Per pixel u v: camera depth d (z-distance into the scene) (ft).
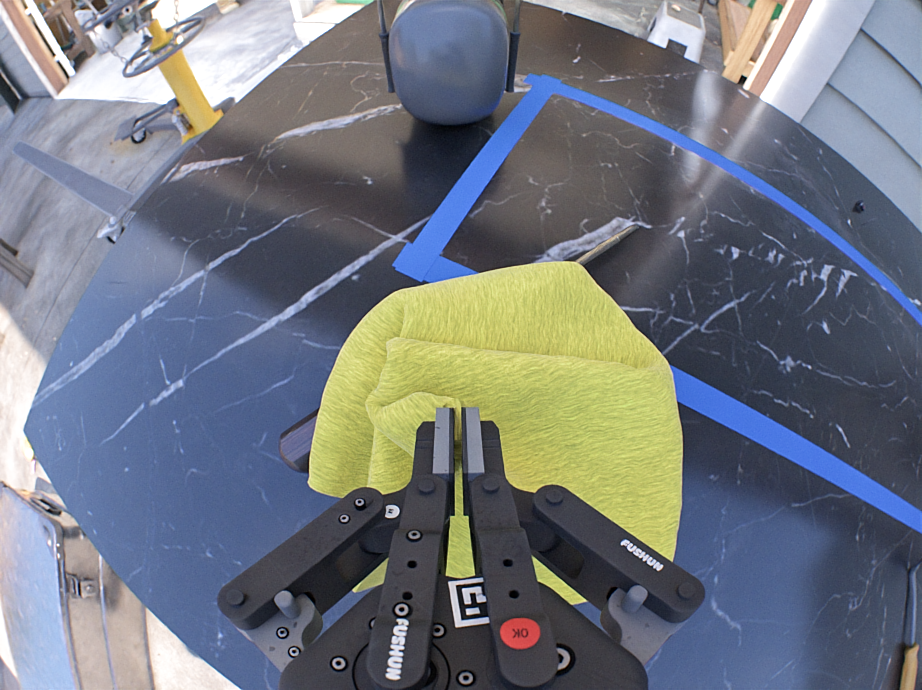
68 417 0.685
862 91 1.263
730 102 1.082
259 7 5.900
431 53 0.705
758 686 0.484
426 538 0.310
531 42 1.139
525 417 0.630
